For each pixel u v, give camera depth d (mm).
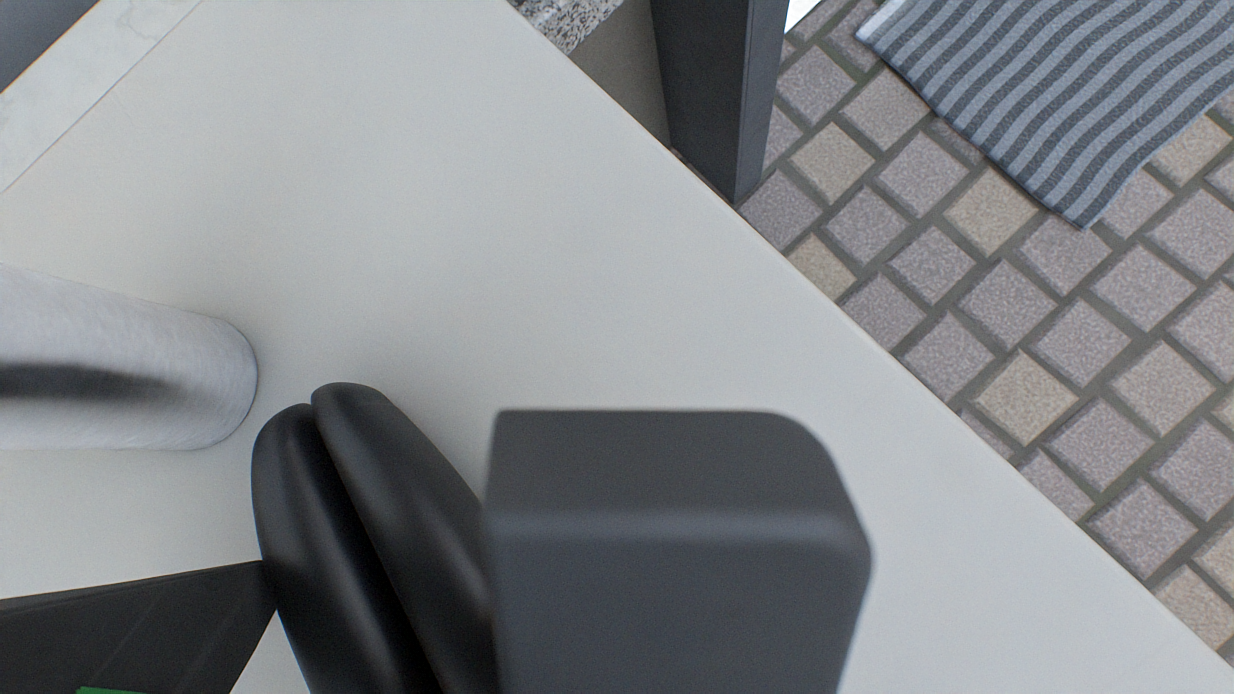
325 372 170
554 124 171
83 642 94
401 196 175
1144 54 867
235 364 165
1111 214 853
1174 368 816
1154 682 135
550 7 335
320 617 131
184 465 172
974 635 140
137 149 189
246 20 190
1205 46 858
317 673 130
